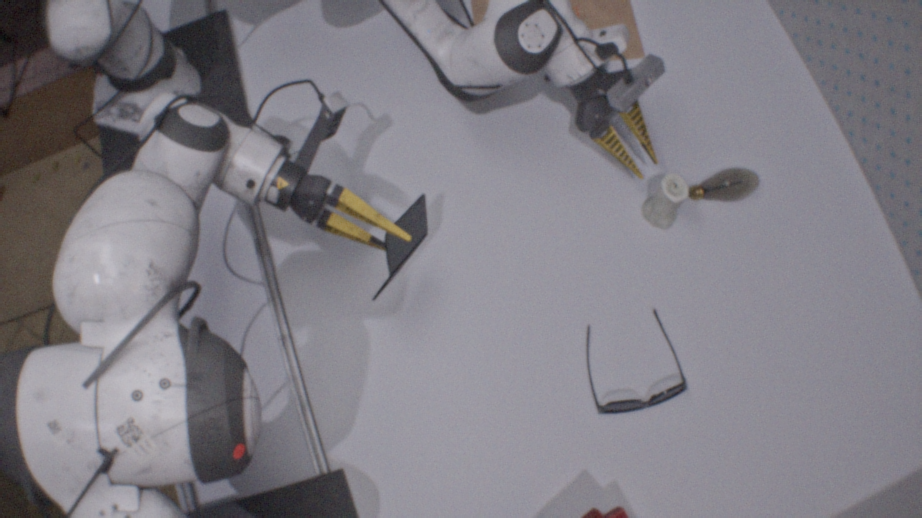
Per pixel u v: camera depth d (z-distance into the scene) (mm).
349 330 1121
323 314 1129
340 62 1264
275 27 1294
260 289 1144
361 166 1202
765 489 1026
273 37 1287
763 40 1257
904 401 1054
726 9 1279
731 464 1040
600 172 1186
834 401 1060
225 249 1166
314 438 1053
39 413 426
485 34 894
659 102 1222
